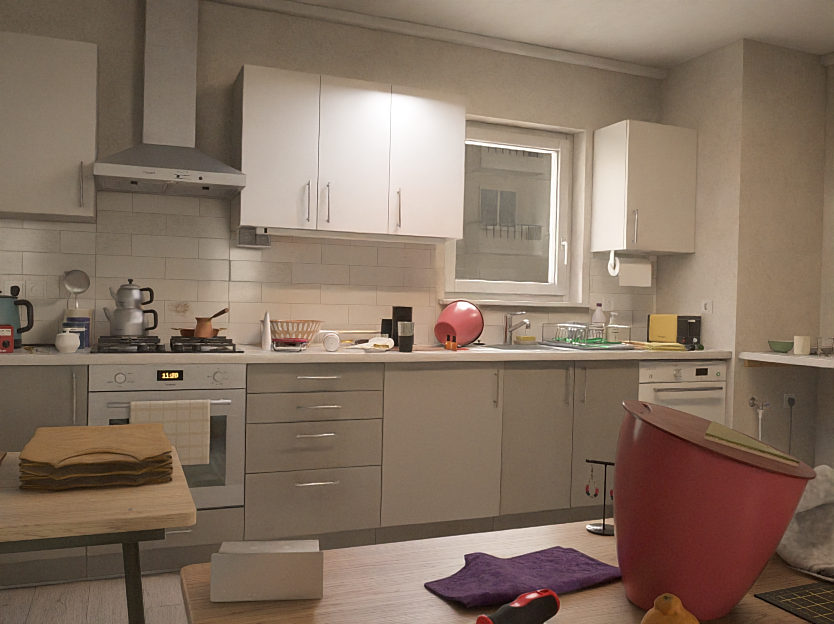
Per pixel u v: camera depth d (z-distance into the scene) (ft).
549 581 3.148
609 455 12.047
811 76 13.390
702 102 13.632
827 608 2.985
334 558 3.484
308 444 10.103
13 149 9.409
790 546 3.541
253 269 11.675
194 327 11.115
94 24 10.715
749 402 12.966
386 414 10.533
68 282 10.305
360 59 12.291
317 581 3.004
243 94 10.513
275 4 11.545
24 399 8.748
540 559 3.460
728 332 12.969
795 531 3.637
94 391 9.126
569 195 14.402
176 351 9.486
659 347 12.445
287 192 10.792
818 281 13.580
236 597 2.952
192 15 10.625
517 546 3.720
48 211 9.586
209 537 9.622
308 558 3.005
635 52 13.648
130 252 10.968
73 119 9.671
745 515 2.671
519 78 13.462
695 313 13.731
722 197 13.146
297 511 10.066
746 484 2.648
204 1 11.304
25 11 10.363
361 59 12.298
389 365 10.531
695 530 2.718
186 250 11.276
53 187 9.601
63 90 9.615
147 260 11.063
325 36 12.051
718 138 13.251
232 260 11.549
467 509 11.057
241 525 9.778
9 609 8.329
